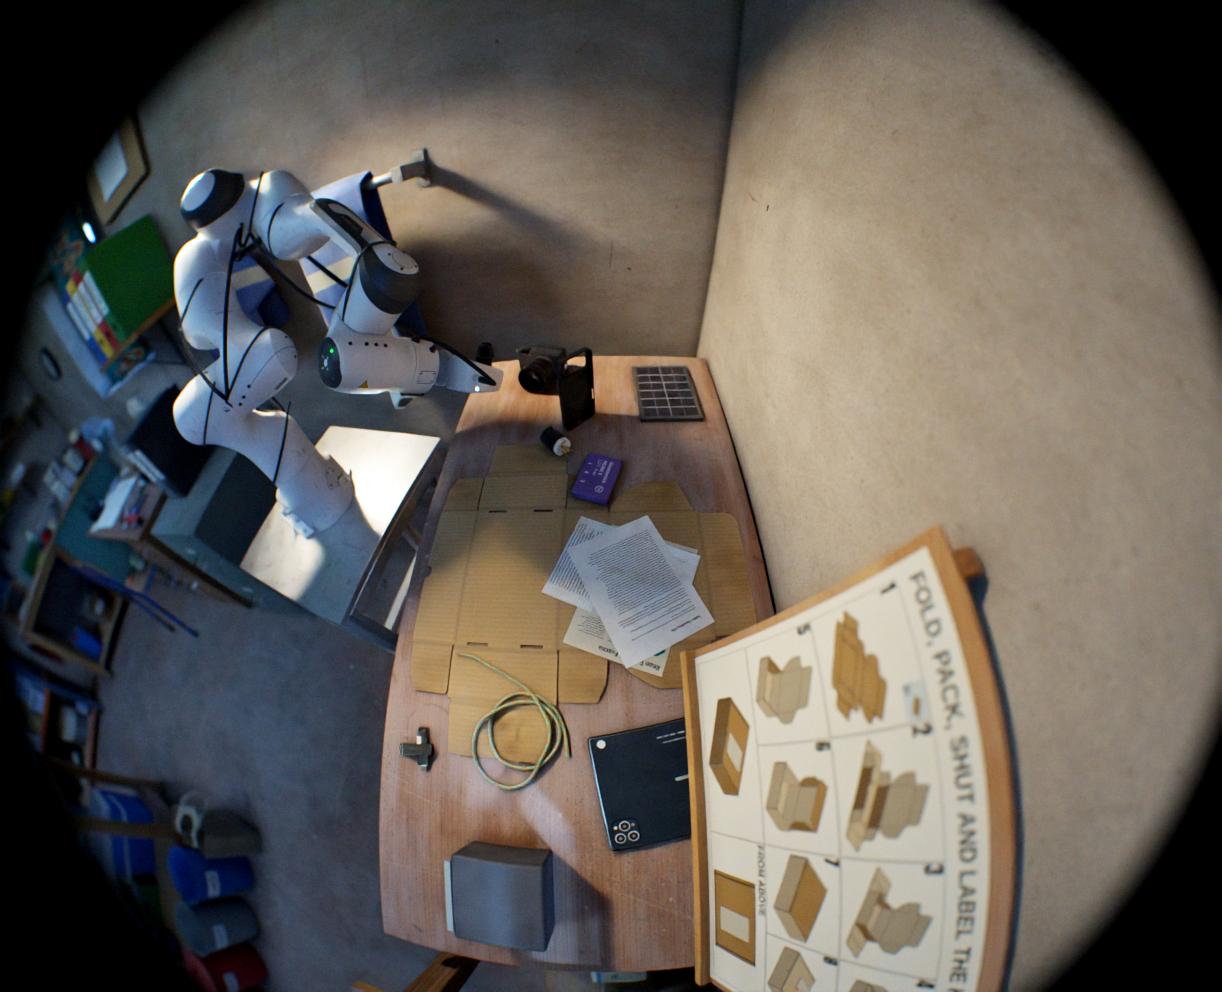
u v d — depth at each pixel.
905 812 0.141
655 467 0.677
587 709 0.445
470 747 0.403
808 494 0.434
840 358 0.335
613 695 0.456
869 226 0.233
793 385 0.452
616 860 0.330
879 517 0.294
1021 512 0.139
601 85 0.400
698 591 0.539
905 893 0.107
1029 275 0.098
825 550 0.393
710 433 0.732
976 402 0.170
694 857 0.286
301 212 0.274
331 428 0.759
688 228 0.683
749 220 0.502
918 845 0.120
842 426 0.349
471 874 0.259
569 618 0.513
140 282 0.285
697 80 0.384
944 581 0.172
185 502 0.693
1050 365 0.104
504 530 0.593
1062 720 0.085
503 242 0.693
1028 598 0.130
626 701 0.452
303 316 0.730
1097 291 0.056
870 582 0.228
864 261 0.258
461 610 0.513
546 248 0.719
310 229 0.293
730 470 0.677
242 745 0.838
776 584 0.532
